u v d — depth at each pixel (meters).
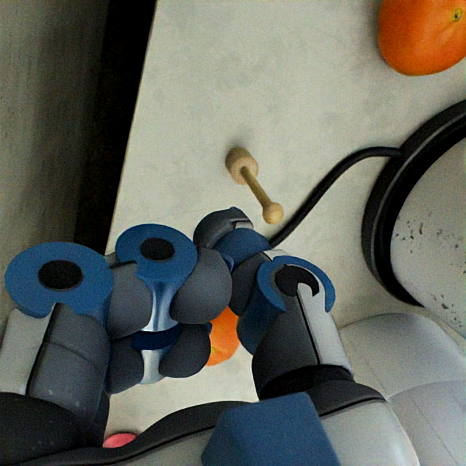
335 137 0.313
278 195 0.334
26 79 0.273
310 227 0.356
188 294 0.106
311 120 0.303
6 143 0.253
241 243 0.138
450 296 0.288
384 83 0.296
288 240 0.360
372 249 0.353
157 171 0.308
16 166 0.291
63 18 0.365
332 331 0.121
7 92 0.235
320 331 0.118
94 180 1.036
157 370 0.136
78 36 0.482
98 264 0.098
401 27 0.242
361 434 0.090
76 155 0.742
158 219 0.331
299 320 0.120
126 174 0.306
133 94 0.936
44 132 0.376
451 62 0.255
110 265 0.103
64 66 0.420
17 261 0.093
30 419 0.073
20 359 0.082
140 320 0.104
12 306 0.090
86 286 0.093
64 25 0.377
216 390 0.460
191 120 0.291
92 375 0.087
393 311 0.430
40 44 0.295
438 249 0.289
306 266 0.136
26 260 0.094
